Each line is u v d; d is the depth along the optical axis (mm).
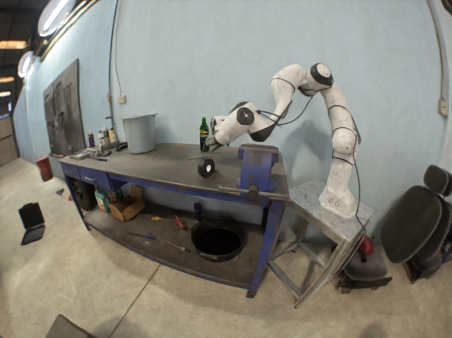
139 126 950
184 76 1066
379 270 651
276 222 596
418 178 729
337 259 525
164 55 1026
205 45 926
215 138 678
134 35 989
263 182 460
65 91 1470
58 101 1607
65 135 1823
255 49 858
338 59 708
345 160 612
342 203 623
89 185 1501
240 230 1215
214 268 972
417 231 501
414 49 346
